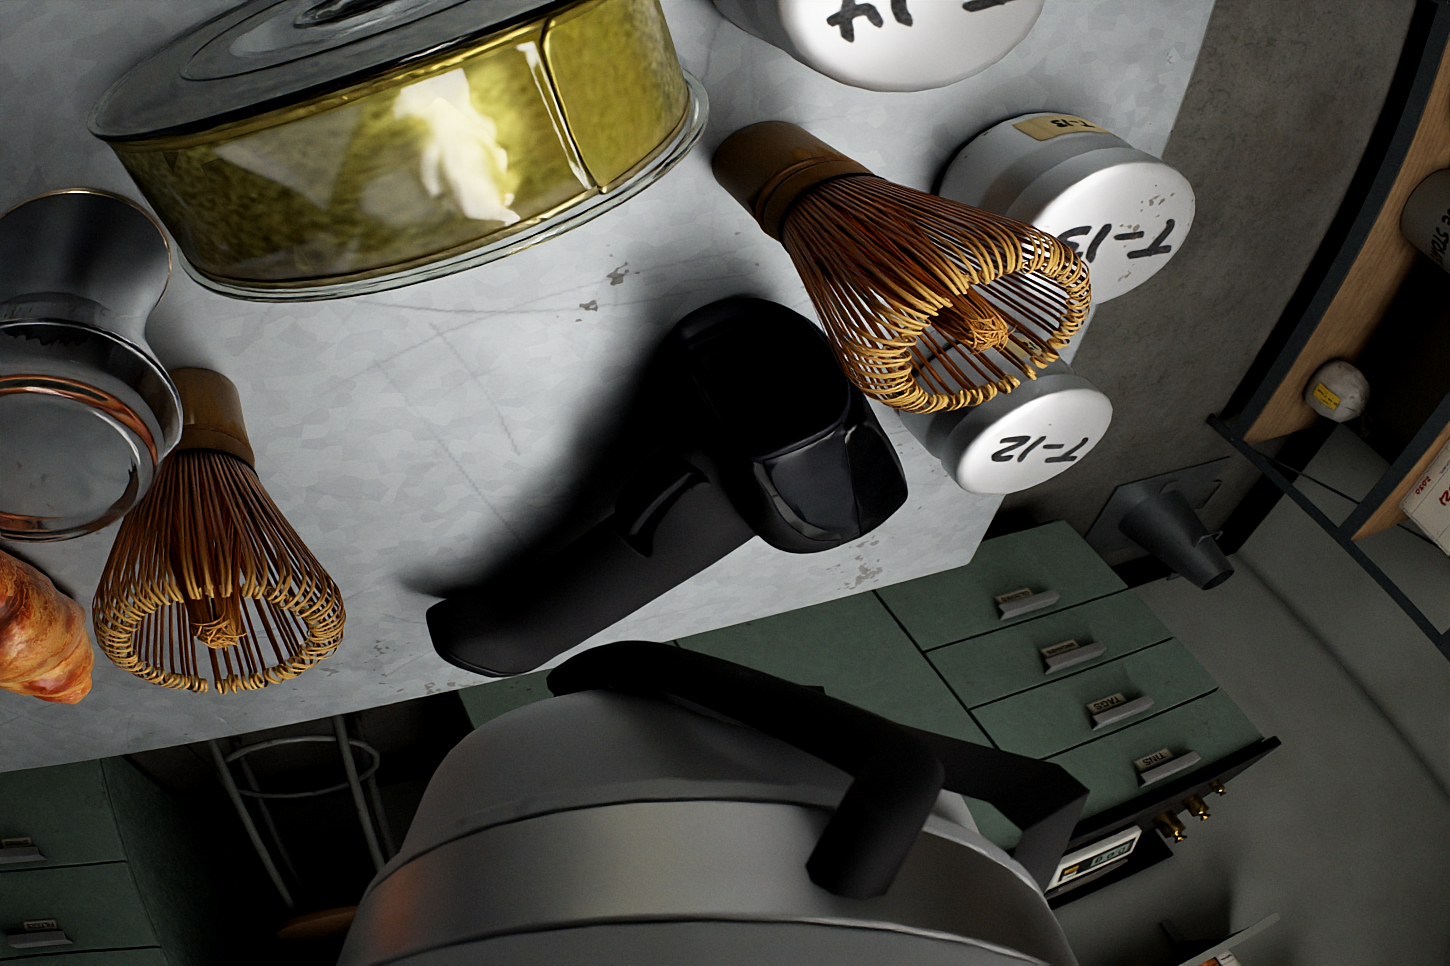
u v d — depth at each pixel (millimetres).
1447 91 1435
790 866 78
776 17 184
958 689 1868
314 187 130
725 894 74
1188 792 1748
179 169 127
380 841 2066
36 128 168
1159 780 1728
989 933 76
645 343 310
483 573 378
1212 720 1841
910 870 82
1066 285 203
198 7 164
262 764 2090
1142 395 2153
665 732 125
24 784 1439
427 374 287
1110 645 1975
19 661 255
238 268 148
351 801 2137
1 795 1403
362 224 138
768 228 244
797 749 124
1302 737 2493
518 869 80
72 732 360
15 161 172
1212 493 2792
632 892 74
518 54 125
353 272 146
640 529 343
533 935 69
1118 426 2227
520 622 358
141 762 1900
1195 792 1819
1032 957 75
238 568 213
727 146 254
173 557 206
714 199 272
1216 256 1818
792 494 288
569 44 128
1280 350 2238
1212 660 2695
